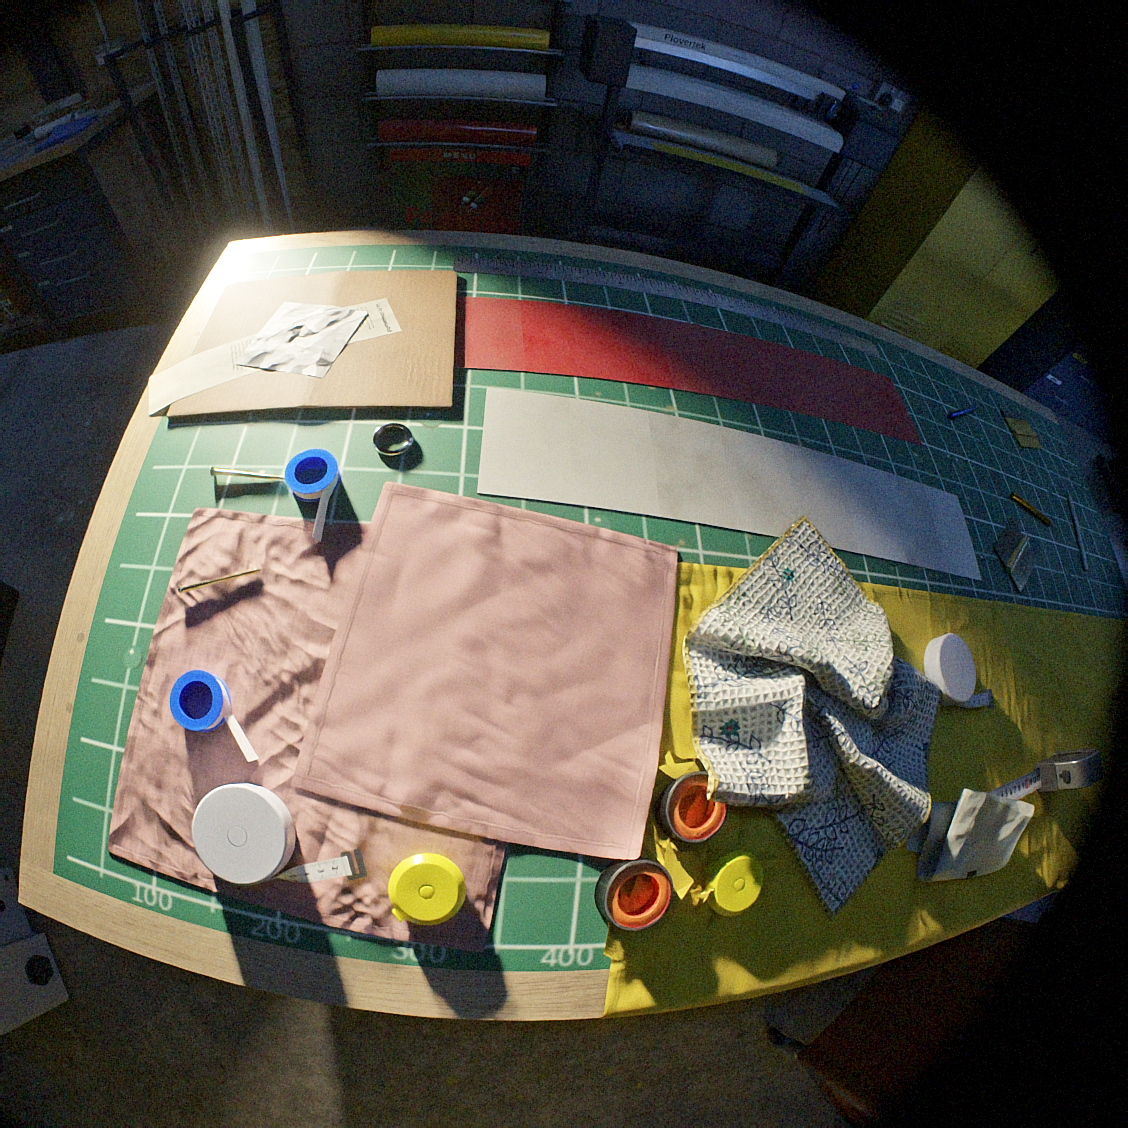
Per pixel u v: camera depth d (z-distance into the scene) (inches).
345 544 14.61
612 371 17.00
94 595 14.24
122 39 36.67
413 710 12.90
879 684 10.98
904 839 10.09
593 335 17.71
